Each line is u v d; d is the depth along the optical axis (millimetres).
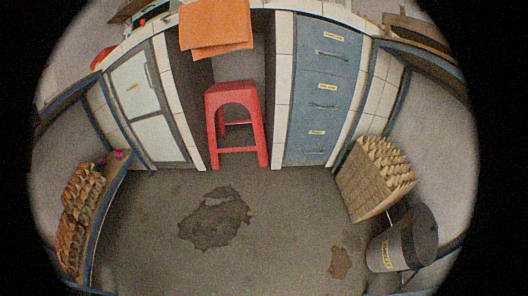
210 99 536
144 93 402
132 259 348
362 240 403
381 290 165
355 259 348
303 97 445
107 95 334
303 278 349
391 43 129
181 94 471
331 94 421
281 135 592
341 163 725
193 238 493
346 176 556
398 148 375
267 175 743
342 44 268
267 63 617
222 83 654
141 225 504
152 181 735
